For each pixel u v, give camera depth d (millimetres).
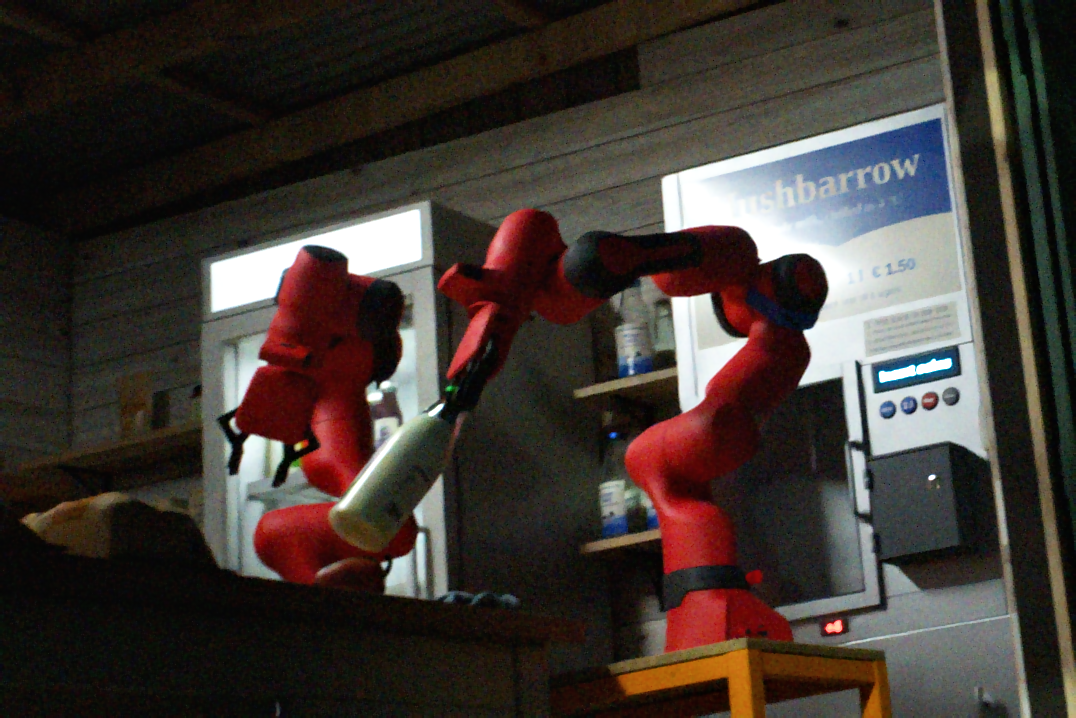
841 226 4179
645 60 5209
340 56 5370
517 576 4557
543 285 3117
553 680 3045
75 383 5687
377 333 3268
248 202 5598
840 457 4396
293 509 3513
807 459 4425
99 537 2304
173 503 5214
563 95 5382
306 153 5537
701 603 3122
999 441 3753
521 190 5269
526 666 2983
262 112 5557
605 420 5029
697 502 3206
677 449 3186
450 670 2838
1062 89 3925
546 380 4827
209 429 4643
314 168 5642
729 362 3341
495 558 4496
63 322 5717
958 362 4013
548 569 4671
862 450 4037
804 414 4270
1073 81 4005
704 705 3334
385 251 4570
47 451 5572
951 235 4080
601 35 5224
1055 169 3784
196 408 5329
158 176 5678
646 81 5194
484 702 2893
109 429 5609
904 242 4116
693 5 5137
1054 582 3657
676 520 3167
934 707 3845
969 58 3943
